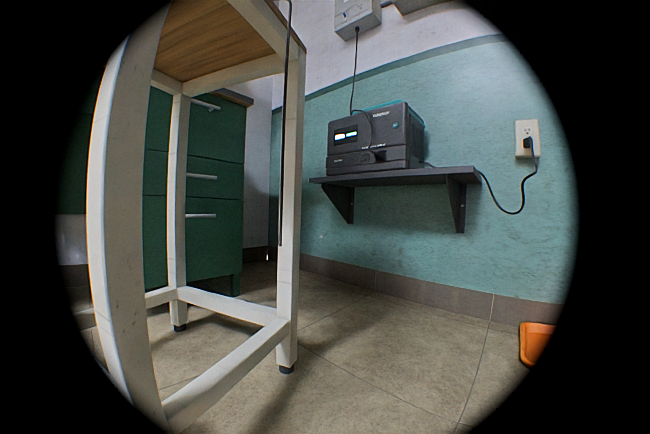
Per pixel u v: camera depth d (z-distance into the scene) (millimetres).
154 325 632
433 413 365
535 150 602
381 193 1004
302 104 471
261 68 481
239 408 375
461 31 747
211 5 324
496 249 715
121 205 170
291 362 479
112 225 164
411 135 734
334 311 814
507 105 675
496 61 680
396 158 723
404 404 394
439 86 825
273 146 1526
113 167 162
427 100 860
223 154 823
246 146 1416
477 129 746
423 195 883
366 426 347
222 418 347
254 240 1498
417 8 841
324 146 1224
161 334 590
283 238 469
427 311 819
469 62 744
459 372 476
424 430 327
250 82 1400
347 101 1118
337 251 1171
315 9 1257
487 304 729
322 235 1239
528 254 649
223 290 972
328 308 838
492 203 723
